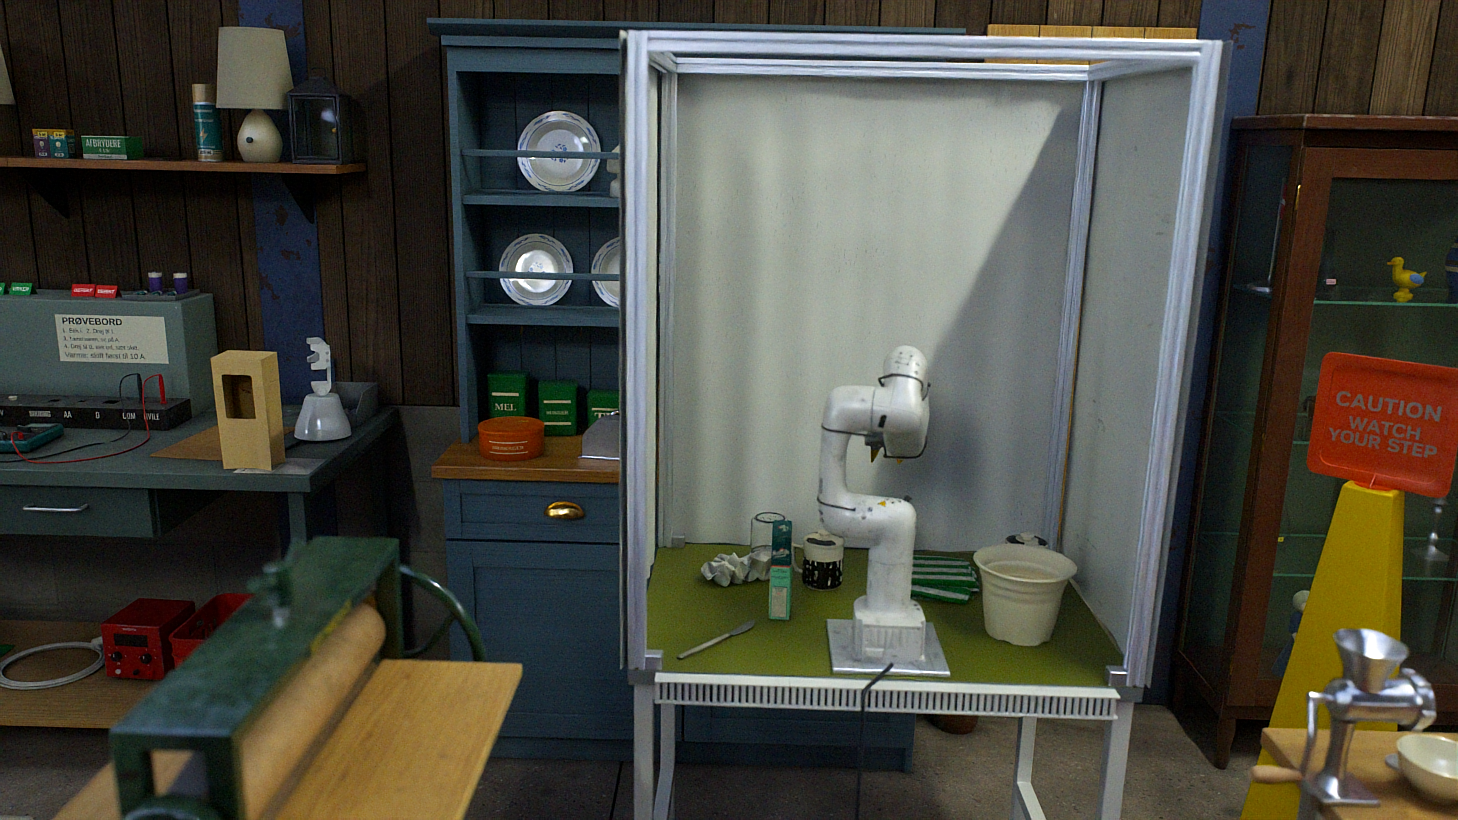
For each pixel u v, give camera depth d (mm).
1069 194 2332
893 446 2098
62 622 3363
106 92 3037
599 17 2965
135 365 3012
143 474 2566
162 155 3076
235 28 2790
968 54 1672
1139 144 2033
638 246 1765
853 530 1956
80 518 2626
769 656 1995
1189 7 2930
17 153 3081
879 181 2338
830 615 2171
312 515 3314
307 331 3180
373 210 3099
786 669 1947
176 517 2726
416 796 1298
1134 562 1985
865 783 2958
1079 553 2342
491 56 2750
